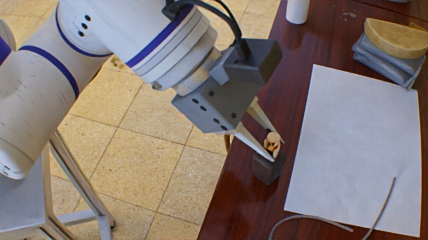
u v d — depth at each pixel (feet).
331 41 2.333
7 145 1.073
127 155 5.225
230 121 1.324
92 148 5.299
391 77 2.097
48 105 1.219
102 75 6.197
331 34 2.377
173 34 1.166
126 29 1.134
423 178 1.711
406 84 2.003
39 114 1.185
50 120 1.240
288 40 2.333
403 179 1.711
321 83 2.102
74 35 1.232
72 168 3.305
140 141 5.368
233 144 1.863
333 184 1.712
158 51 1.177
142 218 4.645
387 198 1.640
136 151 5.265
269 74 1.124
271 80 2.121
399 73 2.010
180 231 4.540
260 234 1.577
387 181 1.709
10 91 1.118
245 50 1.104
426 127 1.906
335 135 1.882
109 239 4.003
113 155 5.225
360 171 1.749
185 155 5.218
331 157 1.803
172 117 5.624
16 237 2.167
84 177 3.615
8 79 1.111
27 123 1.141
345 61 2.219
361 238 1.542
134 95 5.903
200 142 5.347
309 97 2.039
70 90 1.315
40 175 2.298
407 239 1.520
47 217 2.152
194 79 1.285
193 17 1.209
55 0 7.766
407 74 2.013
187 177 5.008
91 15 1.120
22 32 7.100
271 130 1.556
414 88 2.086
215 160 5.164
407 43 1.960
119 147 5.307
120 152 5.256
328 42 2.326
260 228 1.594
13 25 7.293
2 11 7.707
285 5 2.571
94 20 1.132
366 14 2.531
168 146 5.311
